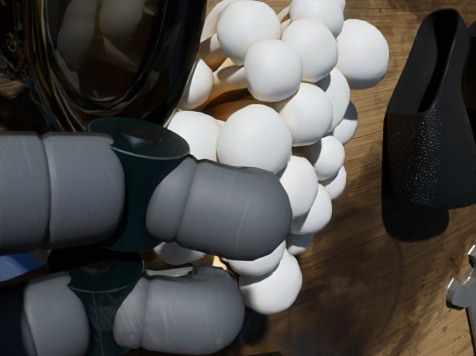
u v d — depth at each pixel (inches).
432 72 9.29
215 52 4.92
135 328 2.23
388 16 8.70
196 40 4.35
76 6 2.65
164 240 2.30
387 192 9.89
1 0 2.67
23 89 5.97
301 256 9.13
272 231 2.25
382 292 10.74
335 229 9.39
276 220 2.25
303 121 4.25
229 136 3.95
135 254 2.49
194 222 2.18
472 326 13.59
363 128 9.07
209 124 4.17
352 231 9.65
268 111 4.04
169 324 2.25
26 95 6.02
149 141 2.20
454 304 12.23
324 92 4.81
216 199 2.17
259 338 9.19
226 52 4.35
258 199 2.22
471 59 9.37
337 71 4.94
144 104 3.91
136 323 2.23
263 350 9.34
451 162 8.34
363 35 4.94
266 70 3.90
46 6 2.35
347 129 5.92
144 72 3.94
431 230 11.09
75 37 2.74
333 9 4.46
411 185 8.61
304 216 5.16
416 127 8.25
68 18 2.60
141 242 2.27
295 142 4.43
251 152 3.93
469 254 12.36
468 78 9.69
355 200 9.46
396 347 11.79
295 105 4.23
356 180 9.33
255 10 4.17
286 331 9.51
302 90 4.28
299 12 4.44
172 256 4.44
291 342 9.65
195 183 2.19
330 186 5.48
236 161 3.96
